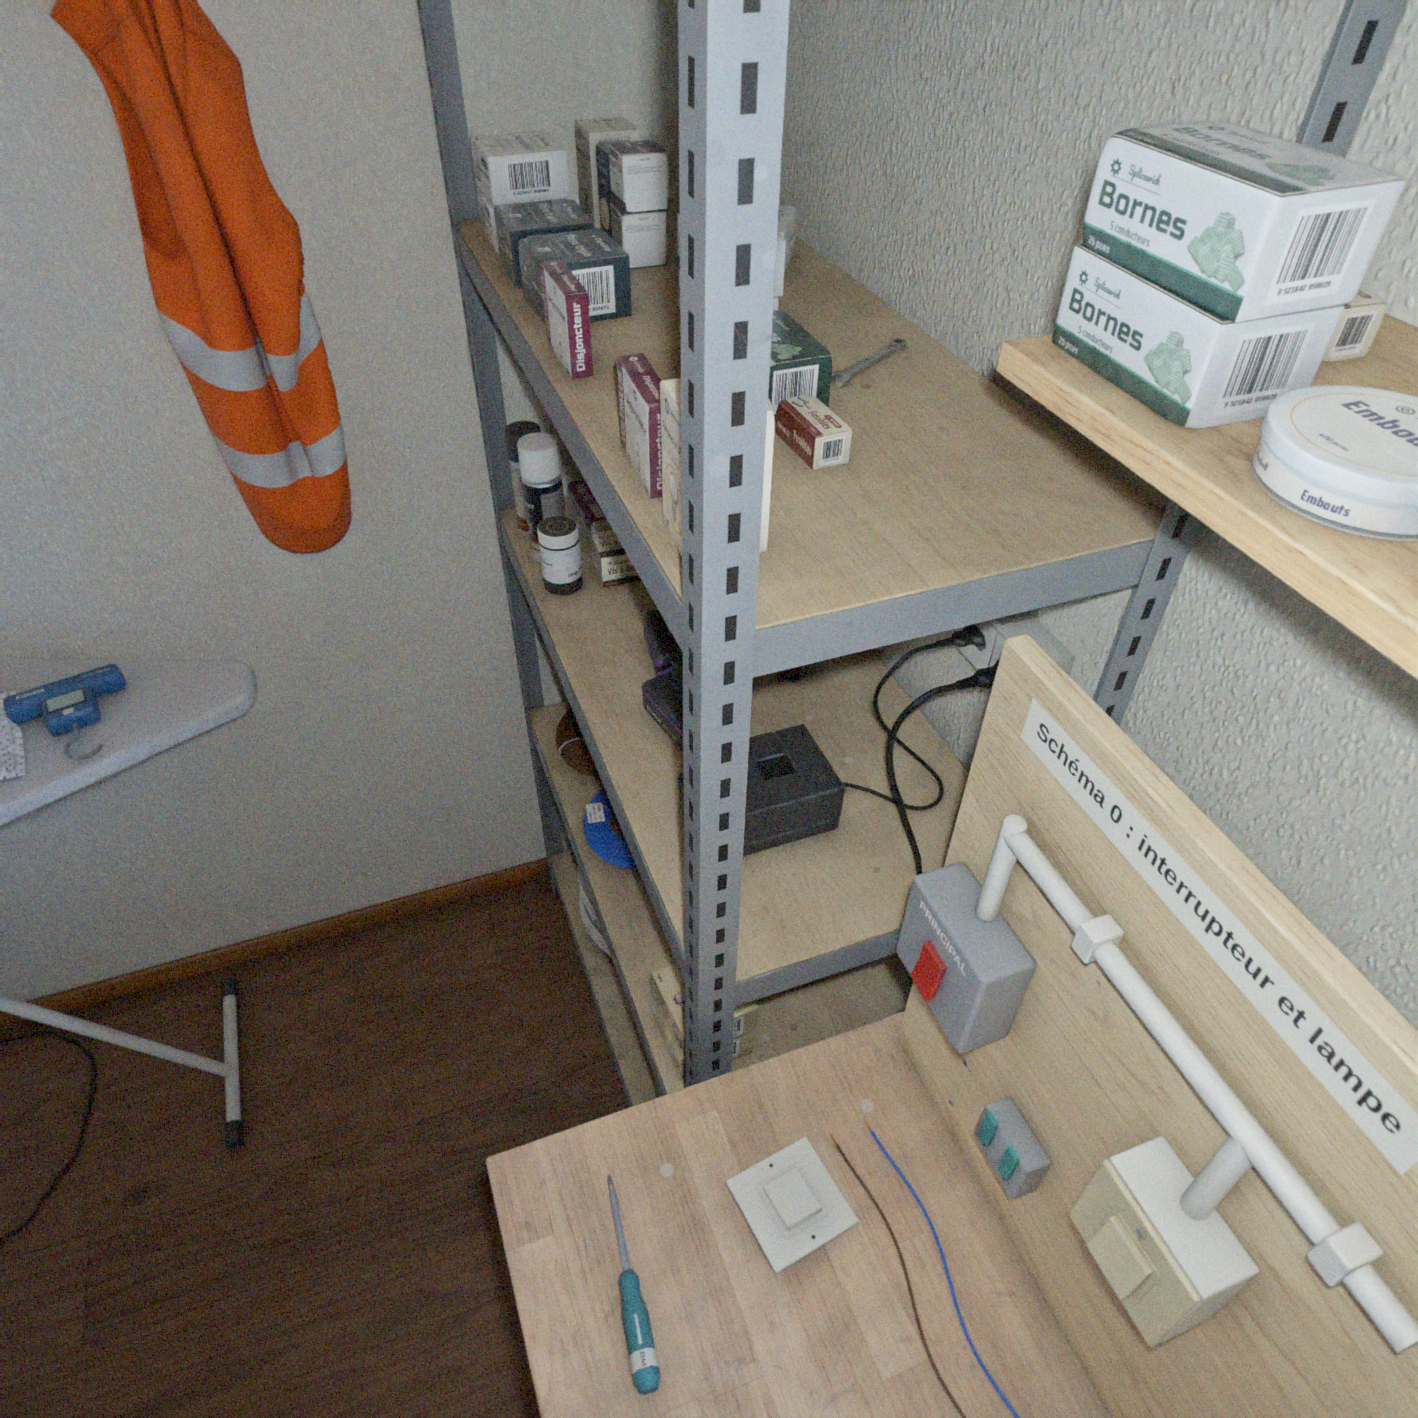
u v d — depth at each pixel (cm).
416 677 177.2
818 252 125.1
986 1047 80.9
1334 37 57.6
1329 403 44.1
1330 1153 48.8
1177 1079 58.7
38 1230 167.9
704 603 63.3
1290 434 42.0
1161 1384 68.0
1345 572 39.1
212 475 142.2
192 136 109.7
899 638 72.2
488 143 116.6
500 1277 163.2
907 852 107.3
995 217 91.8
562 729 176.3
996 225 92.0
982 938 71.7
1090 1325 75.4
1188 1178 59.2
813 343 88.2
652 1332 79.8
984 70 88.6
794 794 103.5
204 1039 193.6
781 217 113.9
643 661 130.3
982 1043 75.8
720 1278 82.7
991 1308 81.3
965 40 90.0
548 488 138.3
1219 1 65.7
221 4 110.0
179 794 175.3
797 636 68.4
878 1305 81.4
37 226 116.8
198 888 190.7
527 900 218.3
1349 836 71.4
